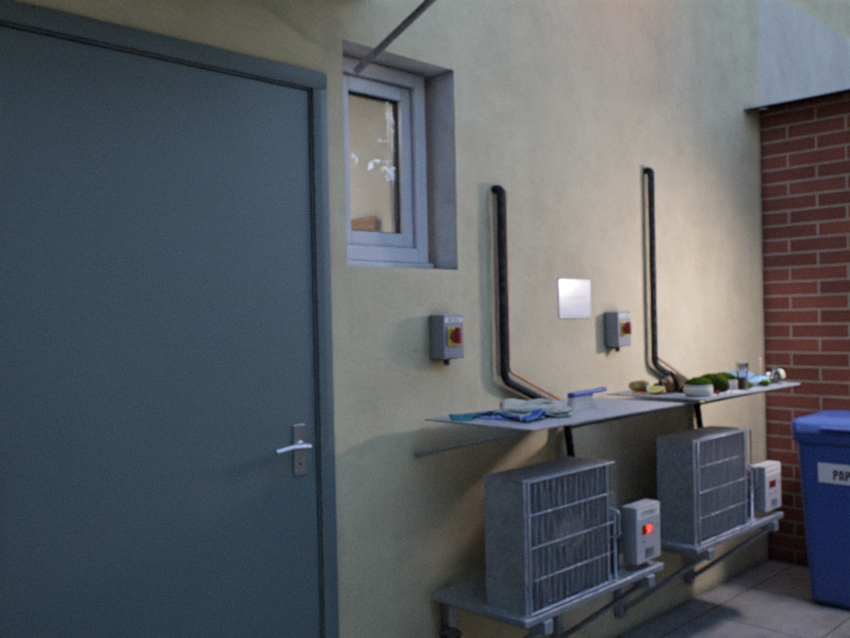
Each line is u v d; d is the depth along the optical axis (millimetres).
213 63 2266
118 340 2086
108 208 2072
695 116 4153
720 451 3391
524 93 3215
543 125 3295
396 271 2740
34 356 1945
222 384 2289
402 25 2454
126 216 2104
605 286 3584
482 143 3042
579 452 3439
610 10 3635
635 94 3768
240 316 2331
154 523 2147
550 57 3332
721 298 4323
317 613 2504
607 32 3617
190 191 2228
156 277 2158
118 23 2093
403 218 2950
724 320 4343
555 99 3352
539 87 3280
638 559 2950
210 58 2258
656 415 3863
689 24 4121
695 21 4164
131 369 2109
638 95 3786
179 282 2203
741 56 4515
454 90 2942
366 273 2650
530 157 3236
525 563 2552
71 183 2009
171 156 2191
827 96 4547
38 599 1945
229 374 2304
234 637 2306
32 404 1941
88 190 2038
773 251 4624
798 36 5067
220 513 2280
